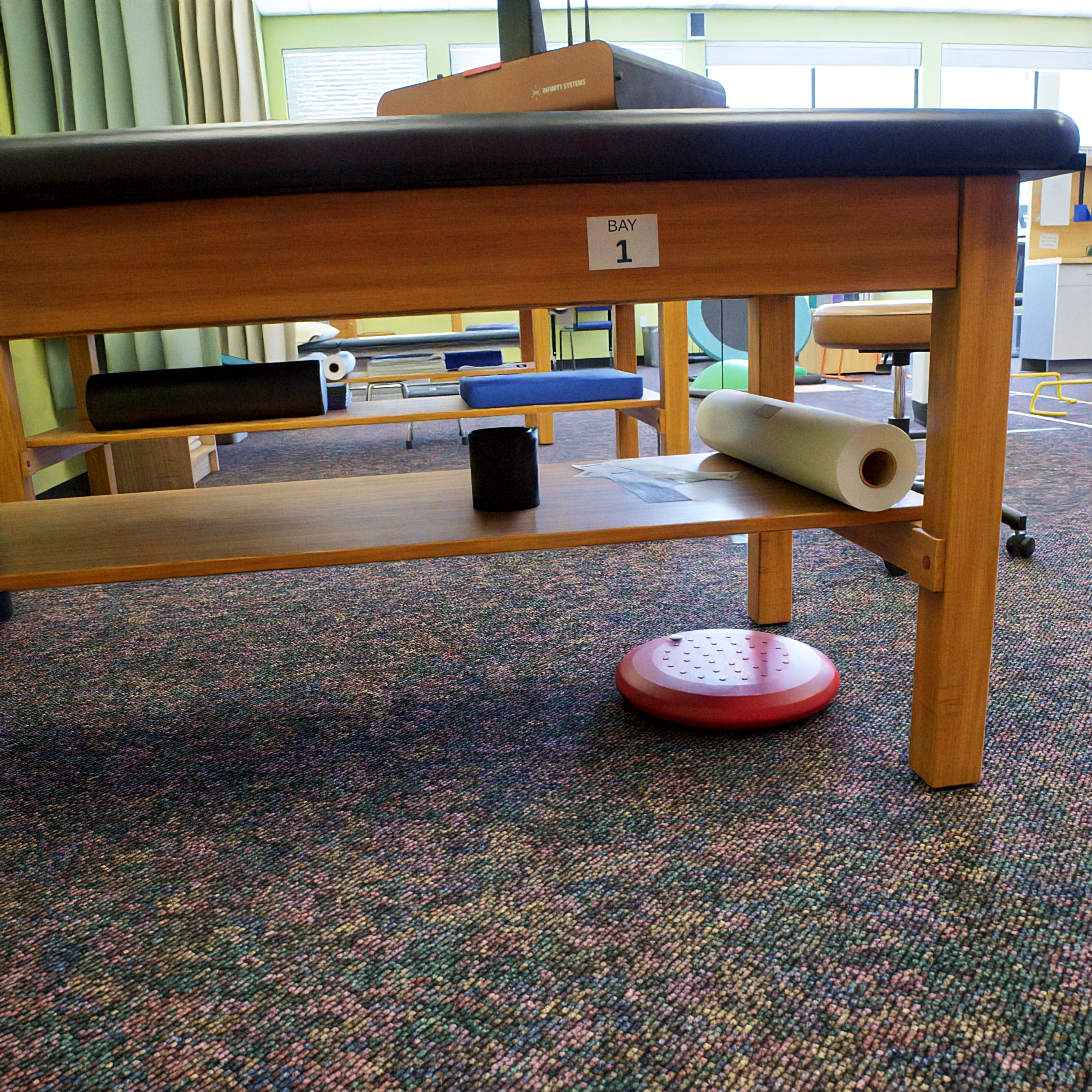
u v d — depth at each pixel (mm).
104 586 2211
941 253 966
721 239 934
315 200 877
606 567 2166
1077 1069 696
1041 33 9085
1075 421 4183
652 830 1071
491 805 1143
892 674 1475
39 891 996
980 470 1022
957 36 8993
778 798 1125
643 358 9376
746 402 1422
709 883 966
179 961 878
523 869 1007
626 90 949
